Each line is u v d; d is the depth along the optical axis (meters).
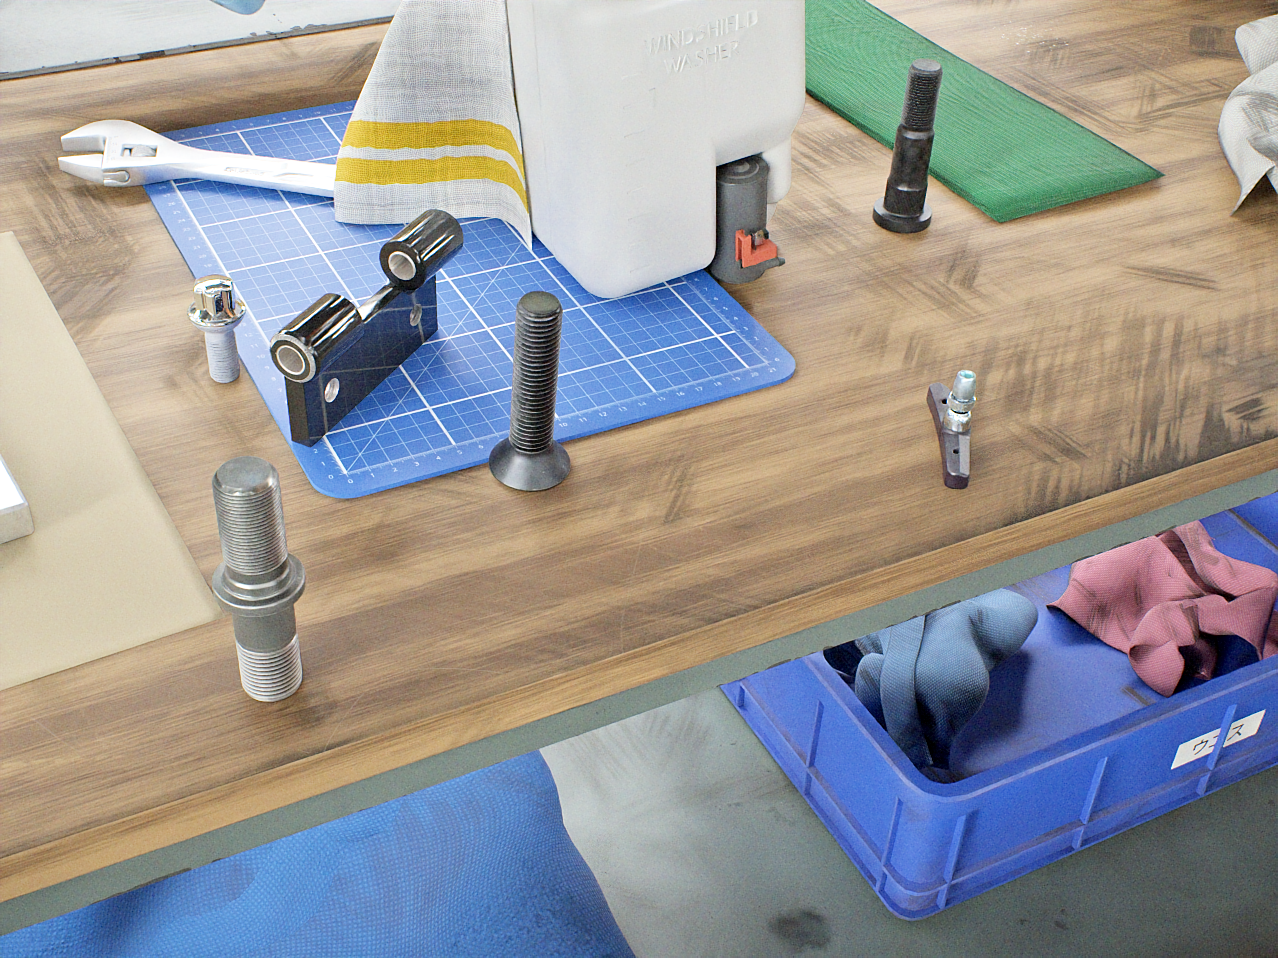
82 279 0.808
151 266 0.820
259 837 0.611
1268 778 1.387
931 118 0.850
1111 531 0.766
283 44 1.041
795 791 1.351
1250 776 1.388
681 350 0.777
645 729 1.399
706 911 1.252
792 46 0.759
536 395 0.665
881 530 0.681
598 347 0.776
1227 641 1.502
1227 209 0.922
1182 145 0.984
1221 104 1.034
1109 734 1.206
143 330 0.774
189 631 0.615
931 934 1.244
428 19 0.809
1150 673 1.447
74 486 0.679
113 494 0.676
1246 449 0.741
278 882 1.208
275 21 1.059
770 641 0.690
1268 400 0.771
